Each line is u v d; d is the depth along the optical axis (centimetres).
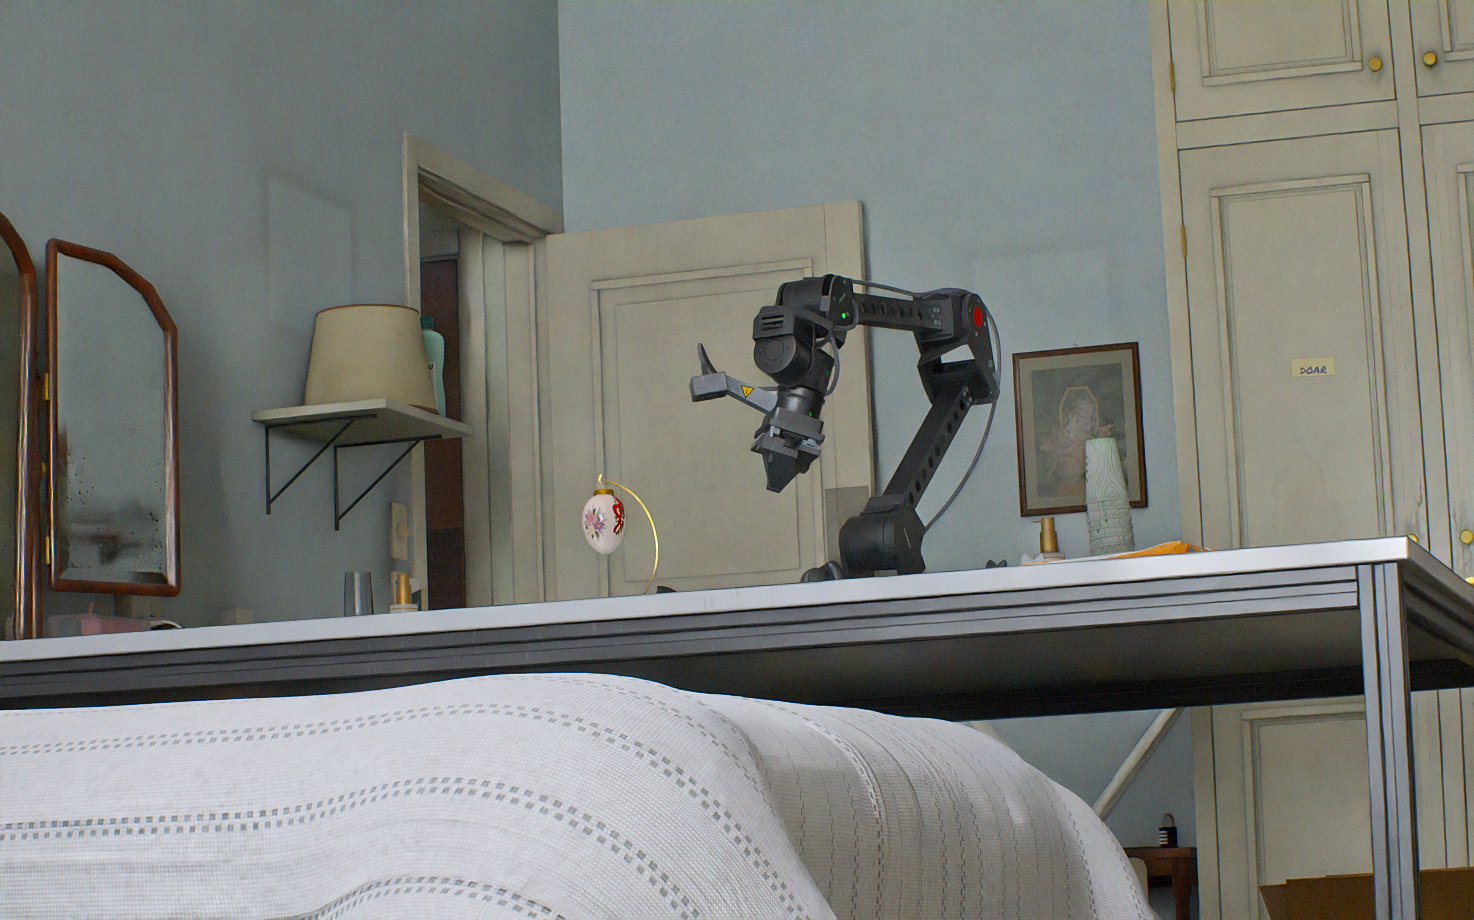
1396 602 248.3
